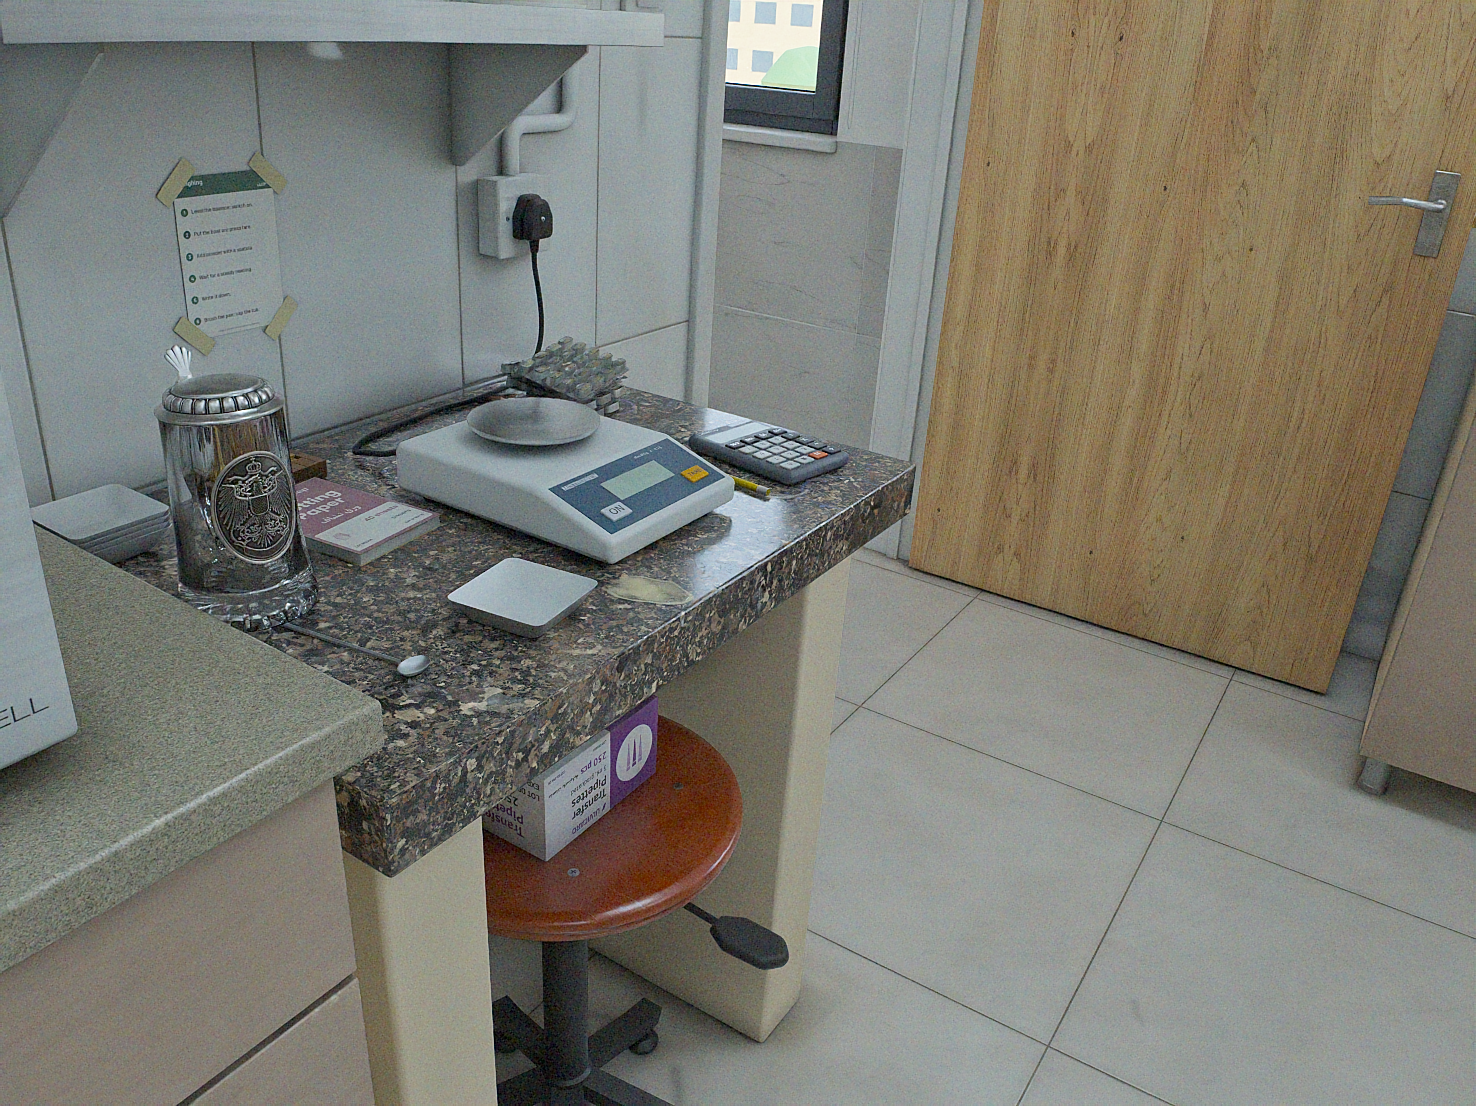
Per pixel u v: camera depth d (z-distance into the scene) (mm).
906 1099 1432
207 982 571
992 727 2225
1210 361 2300
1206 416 2341
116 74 917
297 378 1162
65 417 966
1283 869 1881
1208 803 2039
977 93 2367
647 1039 1474
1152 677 2437
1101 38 2202
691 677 1342
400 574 922
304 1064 651
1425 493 2393
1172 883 1836
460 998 872
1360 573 2279
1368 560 2263
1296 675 2418
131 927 522
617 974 1595
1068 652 2515
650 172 1555
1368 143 2021
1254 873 1868
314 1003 652
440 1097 886
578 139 1415
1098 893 1806
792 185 2975
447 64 1208
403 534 970
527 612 877
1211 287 2252
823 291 3030
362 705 574
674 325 1707
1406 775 2151
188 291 1030
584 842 1097
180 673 588
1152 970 1658
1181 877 1851
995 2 2284
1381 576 2497
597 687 820
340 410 1222
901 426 2777
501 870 1052
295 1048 641
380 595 888
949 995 1595
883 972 1629
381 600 881
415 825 691
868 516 1157
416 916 797
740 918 1099
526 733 762
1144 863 1878
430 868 796
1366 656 2571
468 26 934
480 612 835
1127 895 1805
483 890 858
